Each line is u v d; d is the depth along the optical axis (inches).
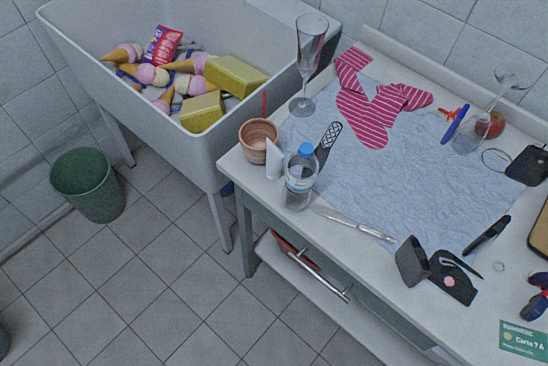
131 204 72.12
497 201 35.21
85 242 68.39
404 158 37.44
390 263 32.28
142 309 62.80
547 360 28.68
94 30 53.88
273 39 49.32
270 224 39.47
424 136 38.77
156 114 40.58
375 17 43.73
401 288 31.26
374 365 59.12
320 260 36.66
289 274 55.94
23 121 56.06
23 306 62.81
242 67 54.41
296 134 38.68
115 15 54.98
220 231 60.48
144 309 62.84
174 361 59.06
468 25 37.41
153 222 70.36
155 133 46.37
